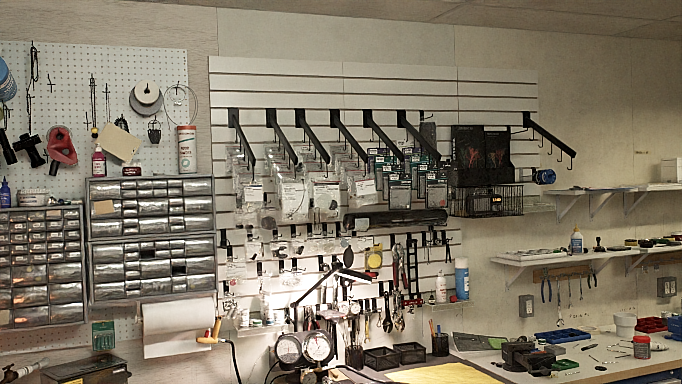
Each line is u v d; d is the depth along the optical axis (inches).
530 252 123.46
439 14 113.84
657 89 142.81
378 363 109.38
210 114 103.20
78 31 95.84
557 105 131.72
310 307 106.21
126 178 91.98
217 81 103.35
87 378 88.21
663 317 139.64
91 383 88.64
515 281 127.87
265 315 103.94
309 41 110.30
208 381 103.89
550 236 131.26
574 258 121.72
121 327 97.81
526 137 127.75
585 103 134.65
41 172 93.30
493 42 125.35
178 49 100.85
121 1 98.20
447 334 118.90
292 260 108.49
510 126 126.07
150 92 95.60
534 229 129.63
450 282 121.00
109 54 96.84
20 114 92.17
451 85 120.76
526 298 127.03
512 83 126.92
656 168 142.87
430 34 119.74
